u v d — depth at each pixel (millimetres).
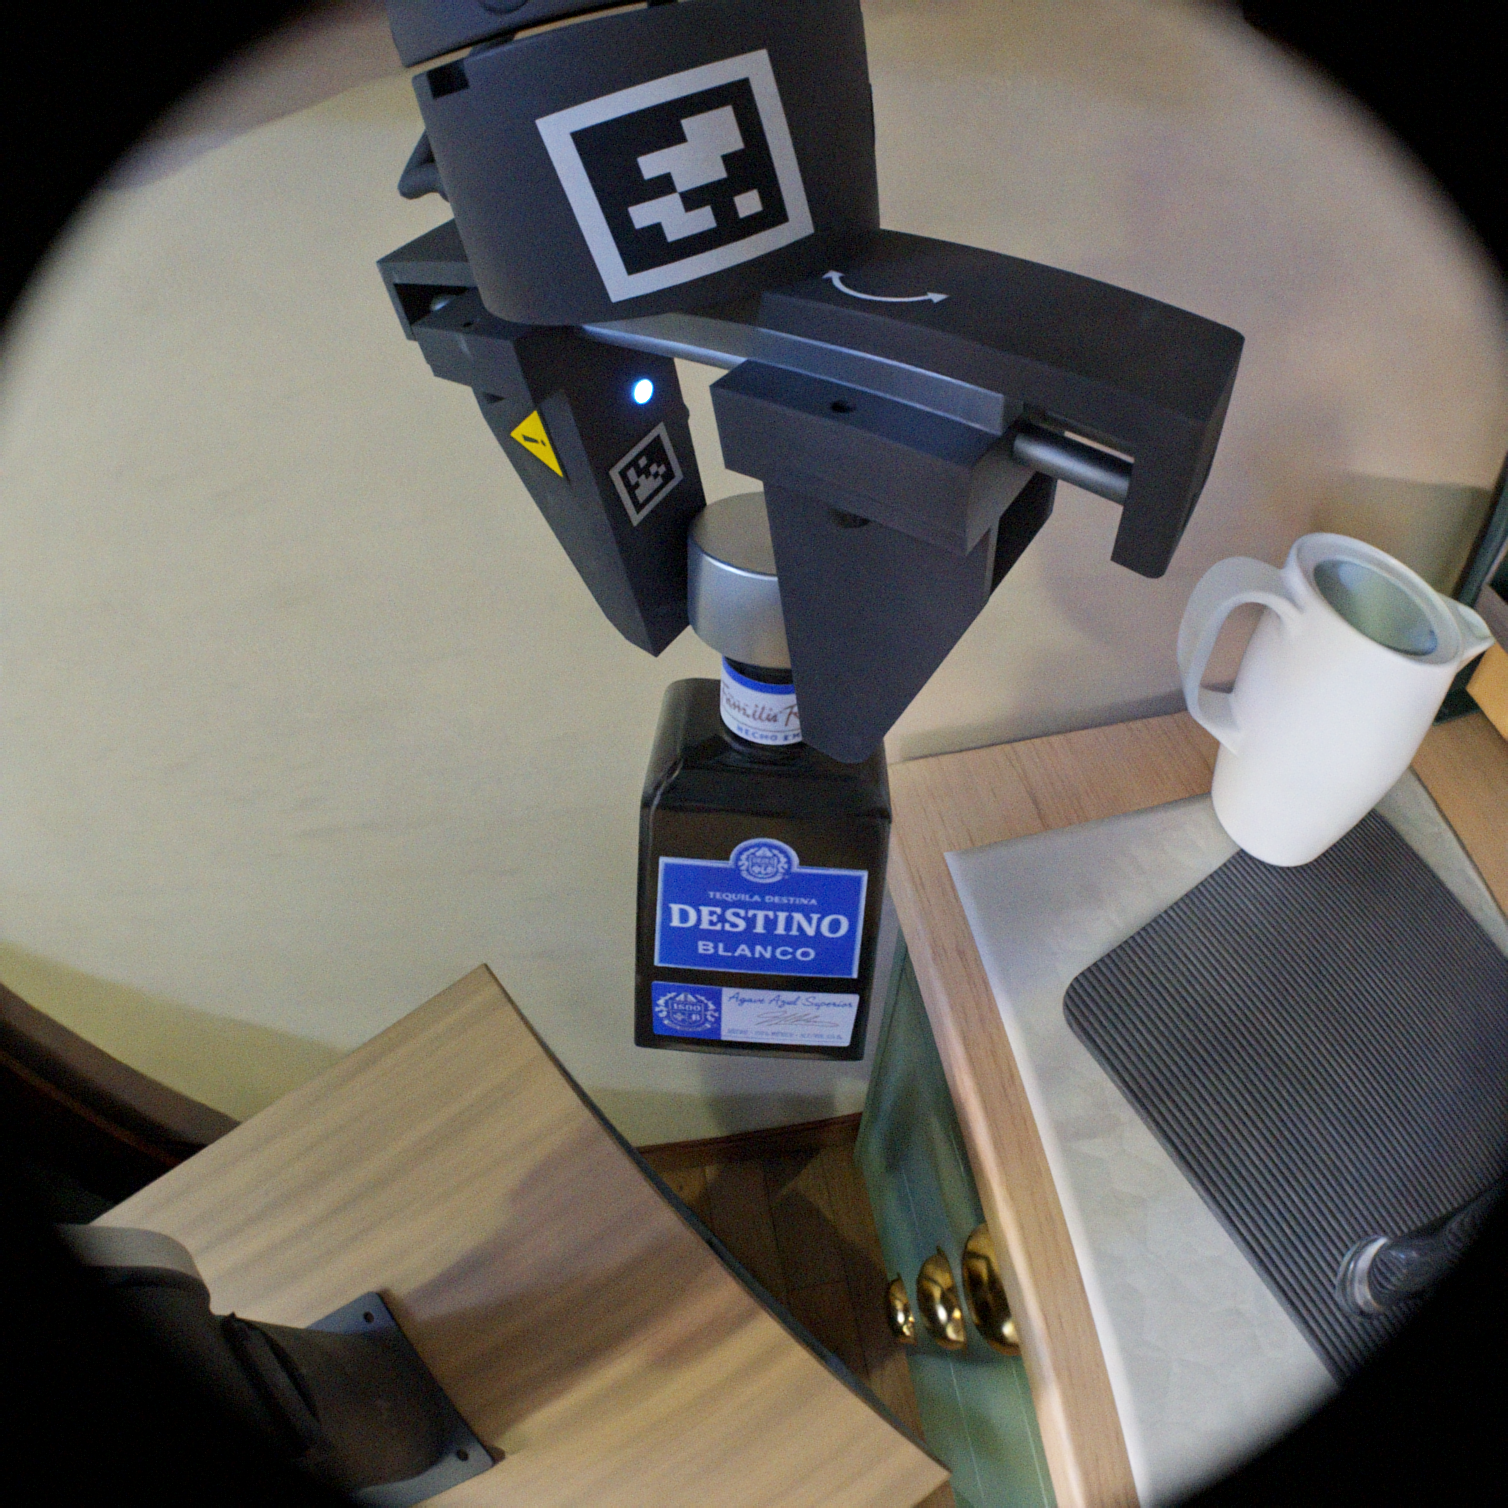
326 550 301
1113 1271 230
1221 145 218
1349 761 270
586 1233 250
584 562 161
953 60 197
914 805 406
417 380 259
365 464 278
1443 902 316
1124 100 207
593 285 73
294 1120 275
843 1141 1070
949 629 102
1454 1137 222
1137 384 60
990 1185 270
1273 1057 279
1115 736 431
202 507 268
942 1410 547
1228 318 283
